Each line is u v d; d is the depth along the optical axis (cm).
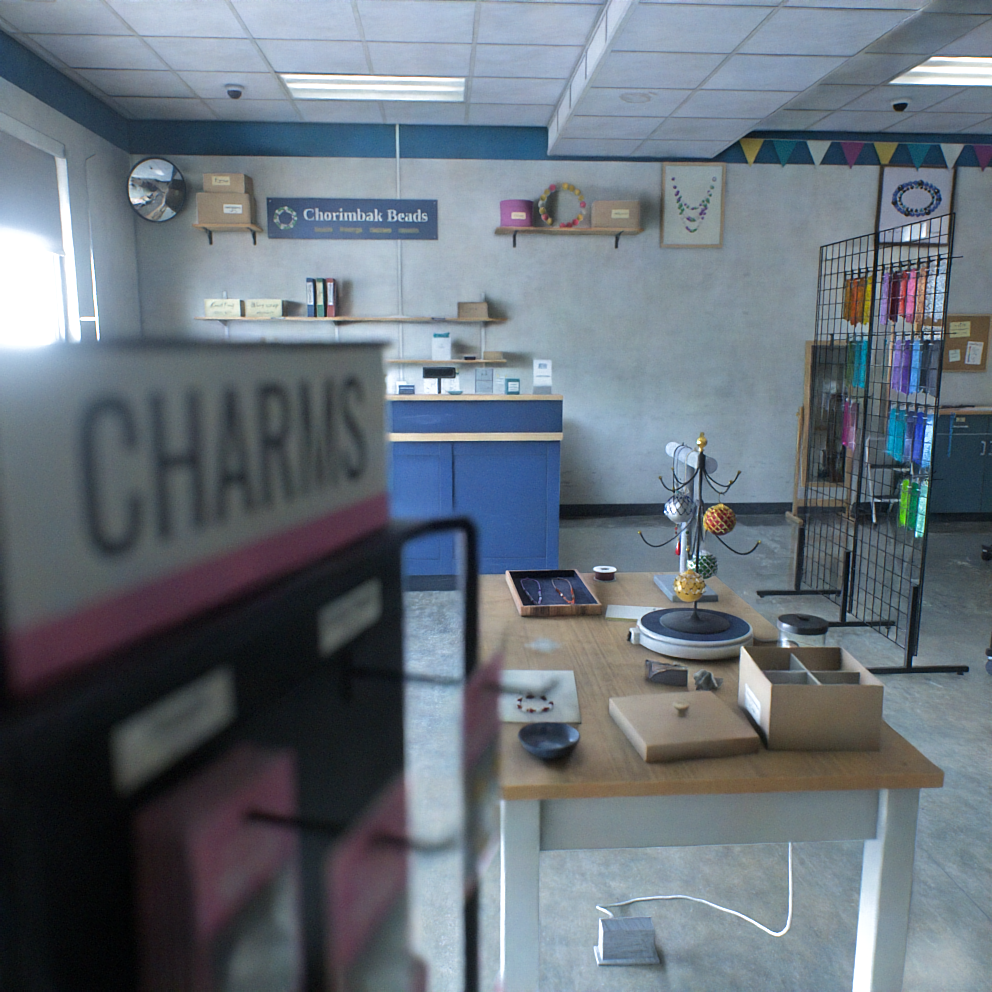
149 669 29.7
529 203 654.3
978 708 341.7
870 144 685.1
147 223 661.9
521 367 697.7
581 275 688.4
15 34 469.8
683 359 704.6
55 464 27.6
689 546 224.2
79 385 28.4
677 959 202.0
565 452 711.5
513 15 442.3
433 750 305.4
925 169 689.4
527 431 488.2
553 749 134.5
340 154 662.1
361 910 30.5
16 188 487.4
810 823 138.2
